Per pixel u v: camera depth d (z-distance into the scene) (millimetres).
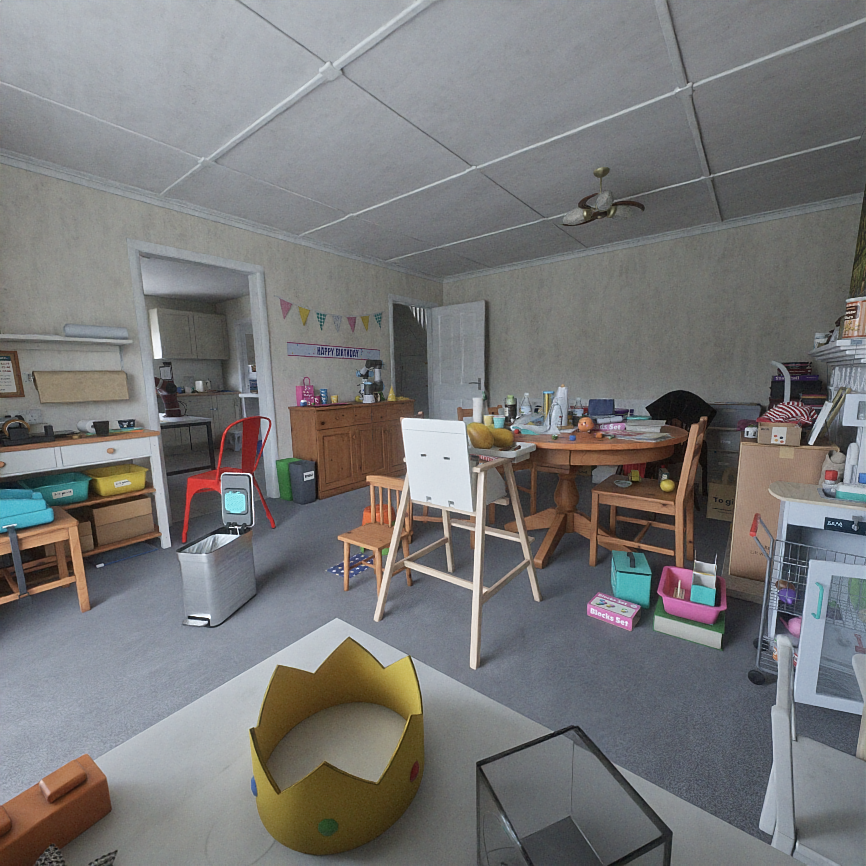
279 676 364
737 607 1918
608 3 1473
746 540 2079
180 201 2990
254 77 1796
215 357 6764
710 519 3061
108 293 2763
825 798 796
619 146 2406
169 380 4499
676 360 4042
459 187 2886
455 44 1641
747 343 3690
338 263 4216
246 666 1592
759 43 1668
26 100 1911
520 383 5088
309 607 1995
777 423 2071
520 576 2257
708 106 2059
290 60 1705
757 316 3623
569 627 1794
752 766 1148
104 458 2448
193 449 6433
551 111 2072
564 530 2565
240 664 1604
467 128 2200
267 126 2145
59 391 2518
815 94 1986
